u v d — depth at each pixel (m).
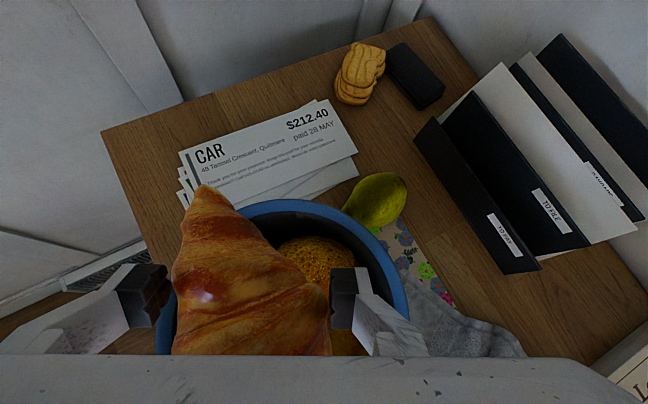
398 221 0.392
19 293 0.868
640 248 0.395
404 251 0.381
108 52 0.392
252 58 0.536
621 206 0.324
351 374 0.067
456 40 0.499
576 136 0.334
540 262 0.402
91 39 0.377
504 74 0.370
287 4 0.475
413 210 0.402
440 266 0.383
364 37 0.626
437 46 0.499
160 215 0.359
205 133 0.398
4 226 0.597
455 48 0.502
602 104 0.339
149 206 0.360
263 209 0.212
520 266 0.358
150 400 0.061
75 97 0.434
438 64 0.487
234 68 0.536
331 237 0.261
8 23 0.322
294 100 0.432
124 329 0.107
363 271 0.115
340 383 0.065
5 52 0.344
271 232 0.273
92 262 0.925
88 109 0.461
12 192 0.531
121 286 0.103
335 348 0.208
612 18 0.322
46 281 0.886
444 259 0.386
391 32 0.495
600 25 0.333
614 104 0.329
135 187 0.365
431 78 0.442
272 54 0.552
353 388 0.065
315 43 0.583
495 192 0.404
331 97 0.441
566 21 0.358
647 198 0.338
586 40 0.350
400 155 0.426
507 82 0.370
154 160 0.378
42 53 0.363
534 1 0.378
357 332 0.108
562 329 0.378
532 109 0.359
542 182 0.339
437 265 0.383
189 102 0.409
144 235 0.349
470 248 0.396
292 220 0.243
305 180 0.390
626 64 0.328
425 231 0.395
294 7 0.486
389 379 0.067
